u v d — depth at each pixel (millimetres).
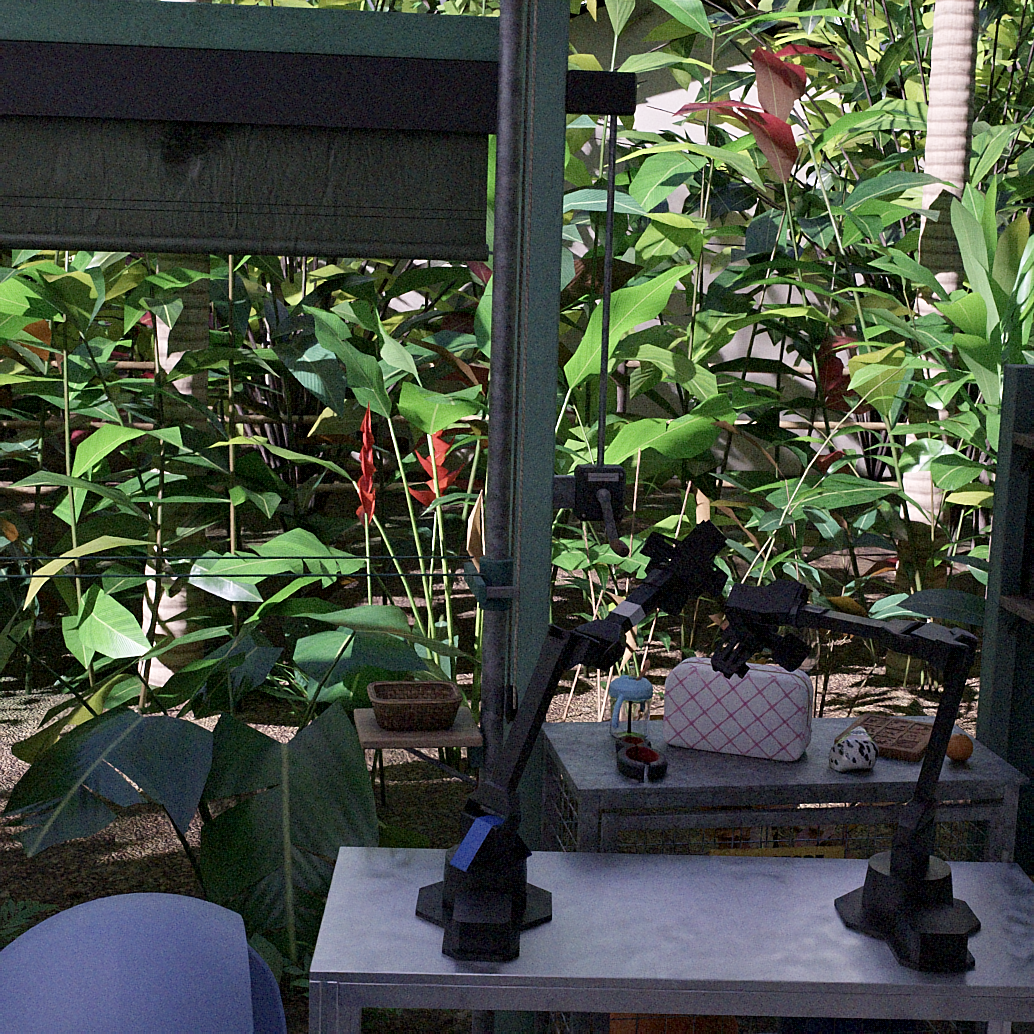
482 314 6552
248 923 4423
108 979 1822
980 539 10307
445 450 6479
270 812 4525
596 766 3083
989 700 3392
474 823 2663
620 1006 2474
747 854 3028
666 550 2979
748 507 6243
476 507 5354
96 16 3018
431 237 3207
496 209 3007
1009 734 3457
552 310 3230
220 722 4590
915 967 2516
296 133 3136
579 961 2512
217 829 4558
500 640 3133
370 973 2457
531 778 3384
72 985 1820
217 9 3048
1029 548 3394
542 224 3199
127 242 3110
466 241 3218
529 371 3243
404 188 3184
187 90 3054
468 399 5182
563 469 6794
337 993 2463
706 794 3015
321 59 3080
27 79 3009
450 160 3188
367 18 3090
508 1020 3465
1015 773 3117
